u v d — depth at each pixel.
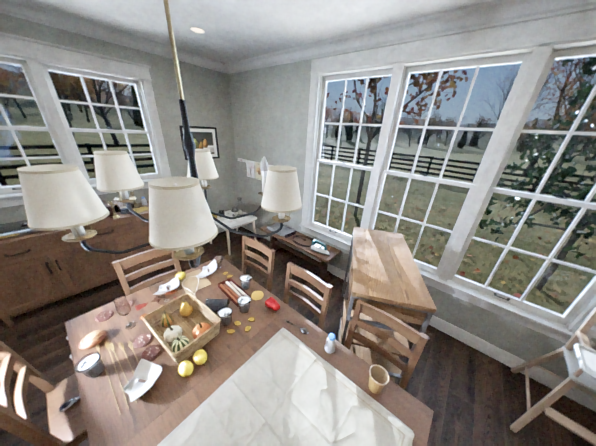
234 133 3.570
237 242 3.700
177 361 1.049
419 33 1.652
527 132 1.527
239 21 1.816
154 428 0.840
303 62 2.379
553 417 1.343
